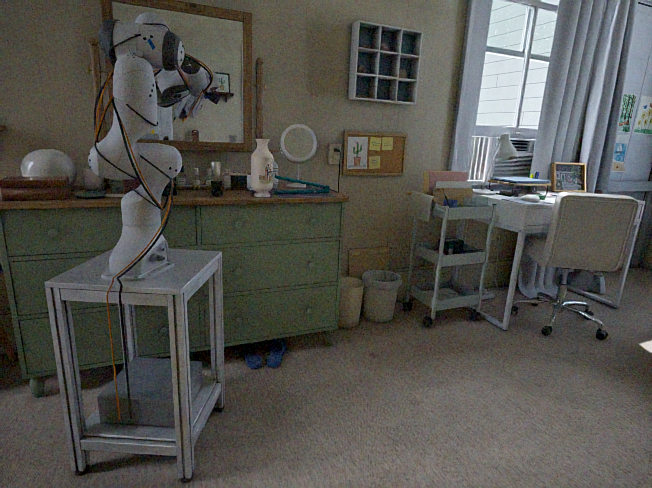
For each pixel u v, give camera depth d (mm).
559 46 2787
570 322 2661
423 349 2226
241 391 1792
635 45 3206
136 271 1202
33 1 1699
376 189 2598
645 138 3555
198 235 1752
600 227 2275
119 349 1744
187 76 1472
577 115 2984
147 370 1480
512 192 2587
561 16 2741
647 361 2221
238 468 1385
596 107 3042
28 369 1621
